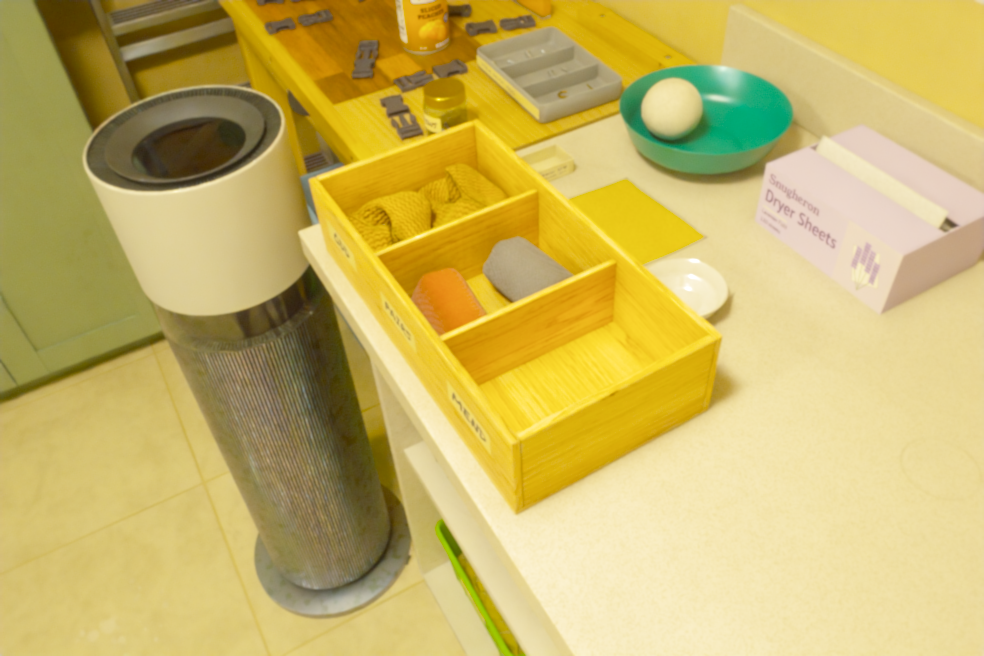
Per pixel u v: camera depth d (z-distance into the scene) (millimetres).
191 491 1801
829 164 858
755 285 845
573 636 597
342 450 1352
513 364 769
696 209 937
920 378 748
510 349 753
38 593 1648
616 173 994
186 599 1622
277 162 997
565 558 641
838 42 965
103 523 1755
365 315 843
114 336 1985
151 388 2019
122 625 1591
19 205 1694
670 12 1207
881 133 937
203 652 1545
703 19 1151
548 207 834
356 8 1374
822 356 773
